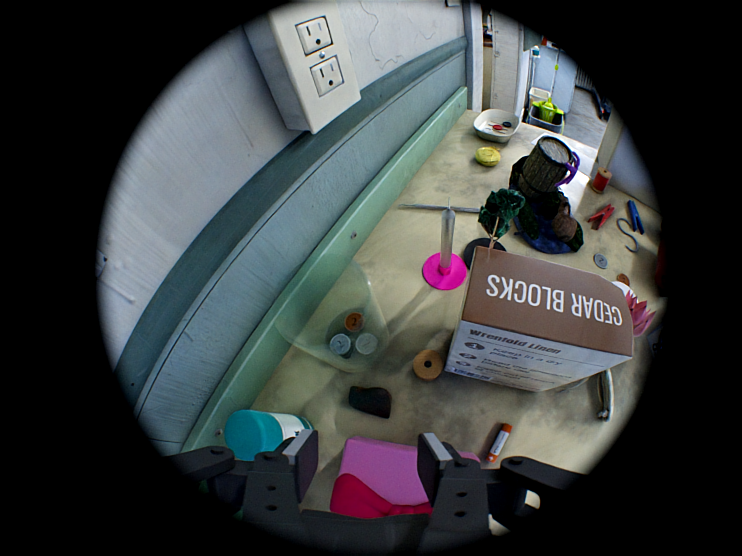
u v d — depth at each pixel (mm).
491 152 409
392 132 347
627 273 270
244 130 168
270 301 272
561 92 1747
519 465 63
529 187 317
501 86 1260
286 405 270
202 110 130
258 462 64
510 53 1035
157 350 155
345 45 163
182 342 184
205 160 151
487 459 202
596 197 345
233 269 214
